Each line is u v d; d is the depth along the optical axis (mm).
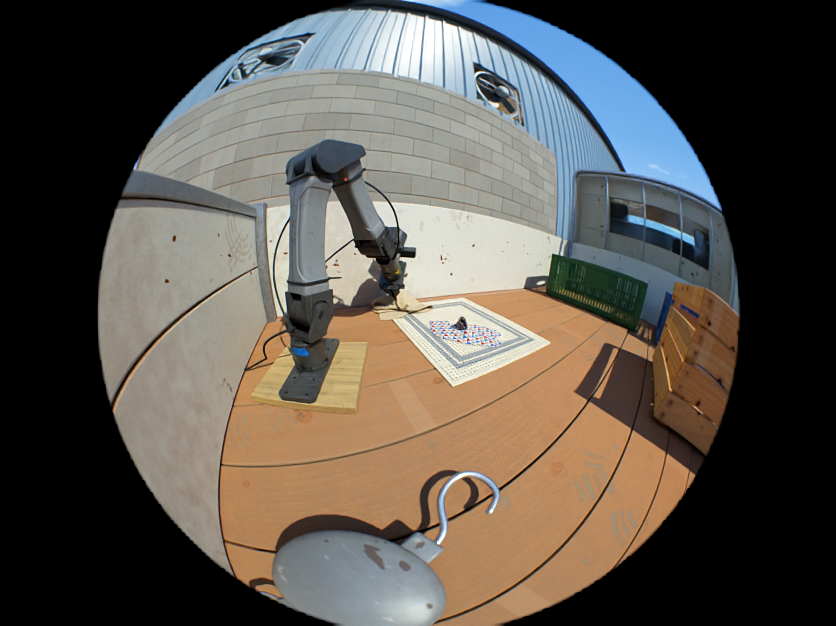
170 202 68
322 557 57
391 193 1521
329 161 229
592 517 78
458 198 1797
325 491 155
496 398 325
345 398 289
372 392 333
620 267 893
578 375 362
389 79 945
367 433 251
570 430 231
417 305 723
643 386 268
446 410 301
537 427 252
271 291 560
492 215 2051
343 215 583
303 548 59
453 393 339
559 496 133
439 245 781
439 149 1504
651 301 688
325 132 1041
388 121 1201
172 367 97
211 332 211
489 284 984
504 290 1053
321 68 613
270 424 227
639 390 261
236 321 319
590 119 2305
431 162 1538
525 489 159
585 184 1014
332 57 551
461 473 172
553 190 2389
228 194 875
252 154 831
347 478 179
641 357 386
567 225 2912
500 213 2090
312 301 295
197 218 146
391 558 70
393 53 735
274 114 725
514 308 779
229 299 292
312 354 317
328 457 204
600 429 212
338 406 273
